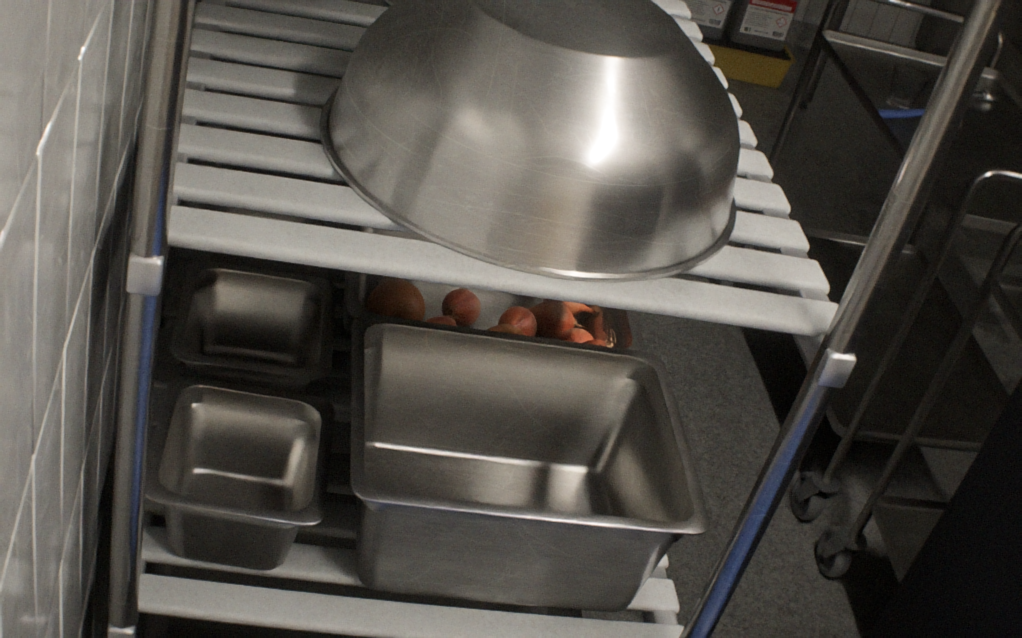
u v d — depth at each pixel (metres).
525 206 0.941
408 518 1.125
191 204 1.662
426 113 0.949
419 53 0.973
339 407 1.405
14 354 0.601
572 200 0.939
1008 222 2.474
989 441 1.200
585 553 1.174
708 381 3.286
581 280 0.964
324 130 1.054
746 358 3.411
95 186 0.835
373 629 1.165
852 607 2.724
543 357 1.333
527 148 0.930
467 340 1.312
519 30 0.957
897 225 0.908
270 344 1.436
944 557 1.245
